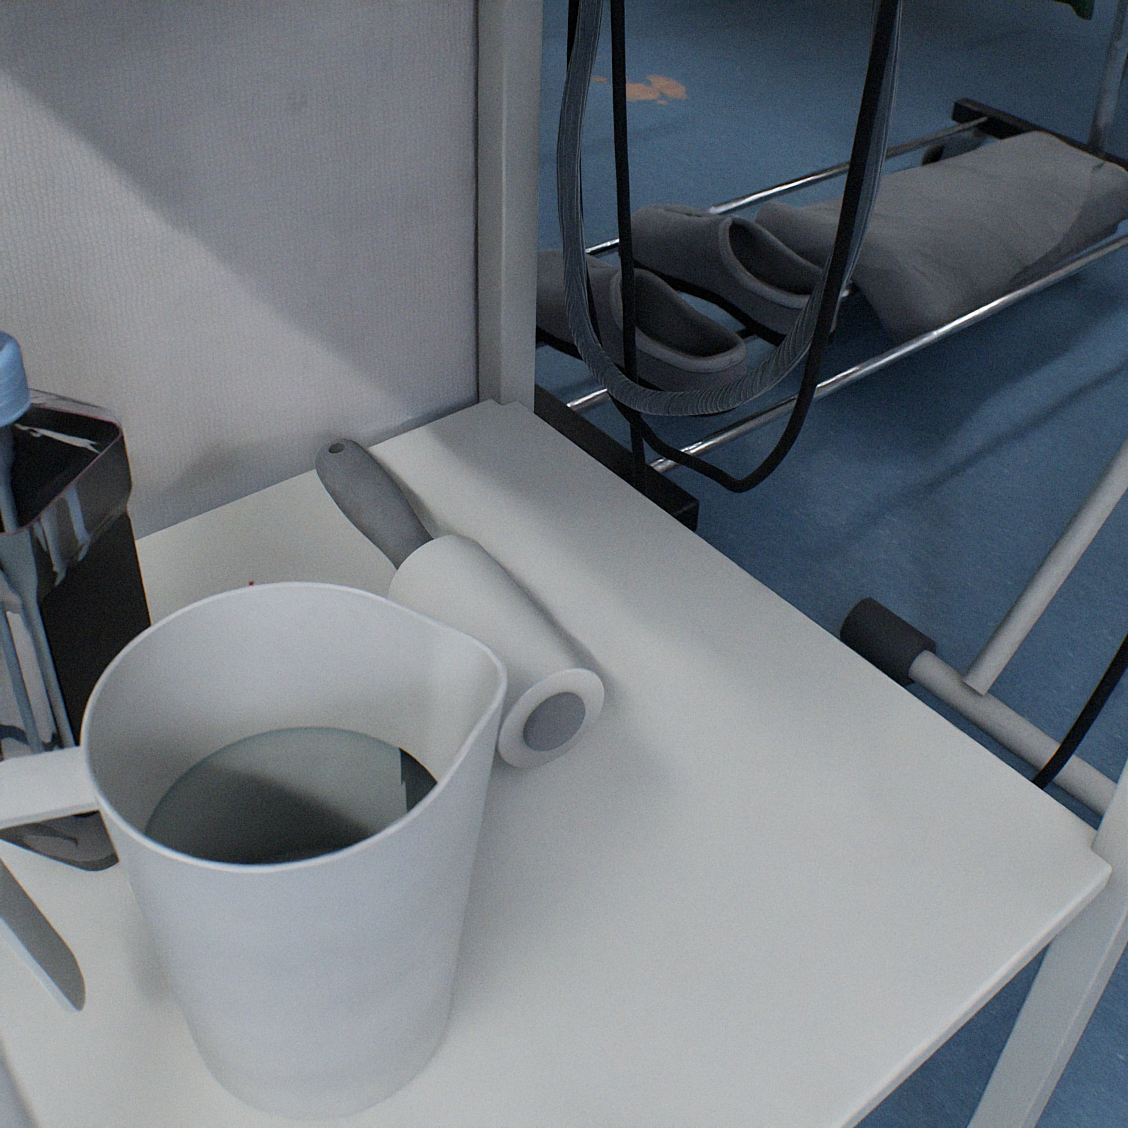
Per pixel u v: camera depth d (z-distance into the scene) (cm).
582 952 47.2
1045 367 145.0
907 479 126.4
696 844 51.5
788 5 260.6
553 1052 43.7
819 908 49.0
